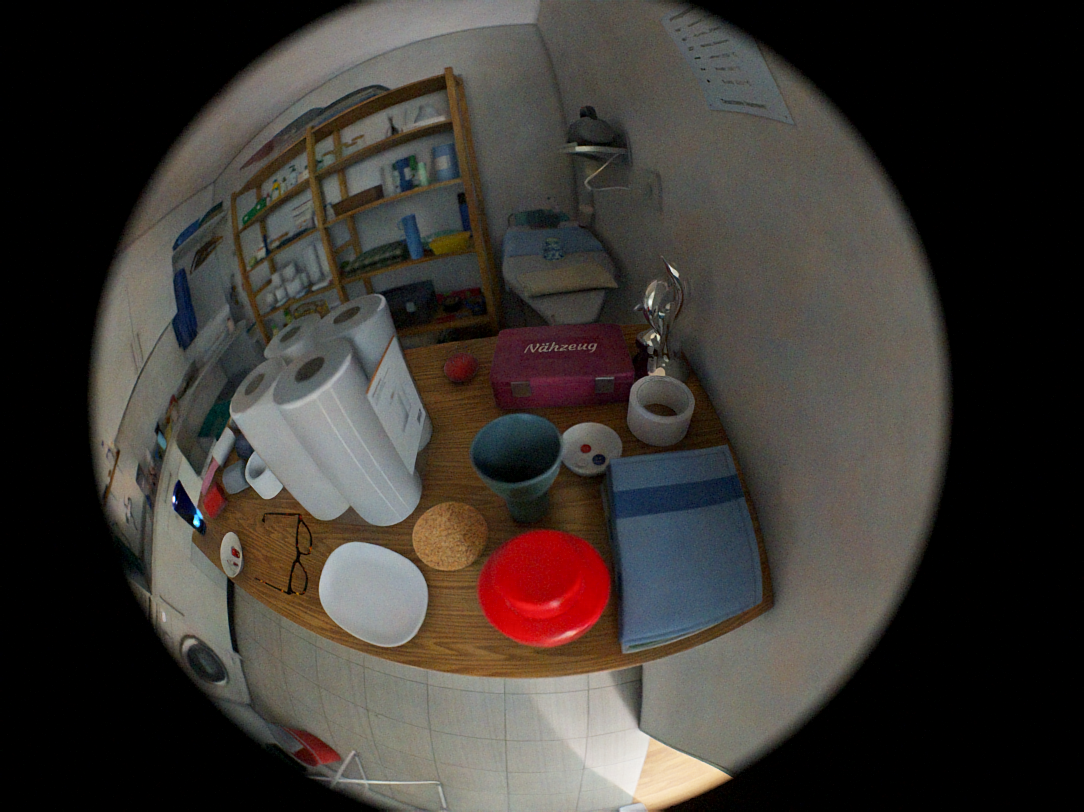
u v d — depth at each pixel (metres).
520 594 0.192
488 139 1.260
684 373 0.534
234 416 0.265
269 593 0.299
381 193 1.272
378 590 0.331
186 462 0.852
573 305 0.780
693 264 0.481
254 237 1.391
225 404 1.511
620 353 0.519
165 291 0.548
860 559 0.066
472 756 0.435
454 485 0.452
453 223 1.609
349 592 0.325
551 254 1.004
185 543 0.567
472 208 1.248
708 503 0.314
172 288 0.646
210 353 1.240
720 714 0.143
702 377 0.531
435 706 0.699
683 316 0.579
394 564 0.359
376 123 1.069
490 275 1.791
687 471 0.349
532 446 0.383
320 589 0.315
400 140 1.072
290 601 0.299
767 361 0.314
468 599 0.327
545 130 1.221
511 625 0.210
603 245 1.175
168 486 0.562
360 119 1.003
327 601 0.306
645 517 0.320
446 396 0.593
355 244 1.589
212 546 0.334
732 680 0.208
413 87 0.765
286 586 0.319
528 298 0.848
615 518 0.330
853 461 0.136
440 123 0.929
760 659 0.172
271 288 1.724
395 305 1.619
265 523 0.407
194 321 1.001
